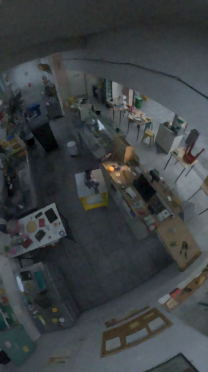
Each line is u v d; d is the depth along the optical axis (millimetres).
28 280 1533
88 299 2023
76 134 3849
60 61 3960
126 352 438
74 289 2141
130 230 2765
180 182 3322
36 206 2296
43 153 4167
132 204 2124
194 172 3481
